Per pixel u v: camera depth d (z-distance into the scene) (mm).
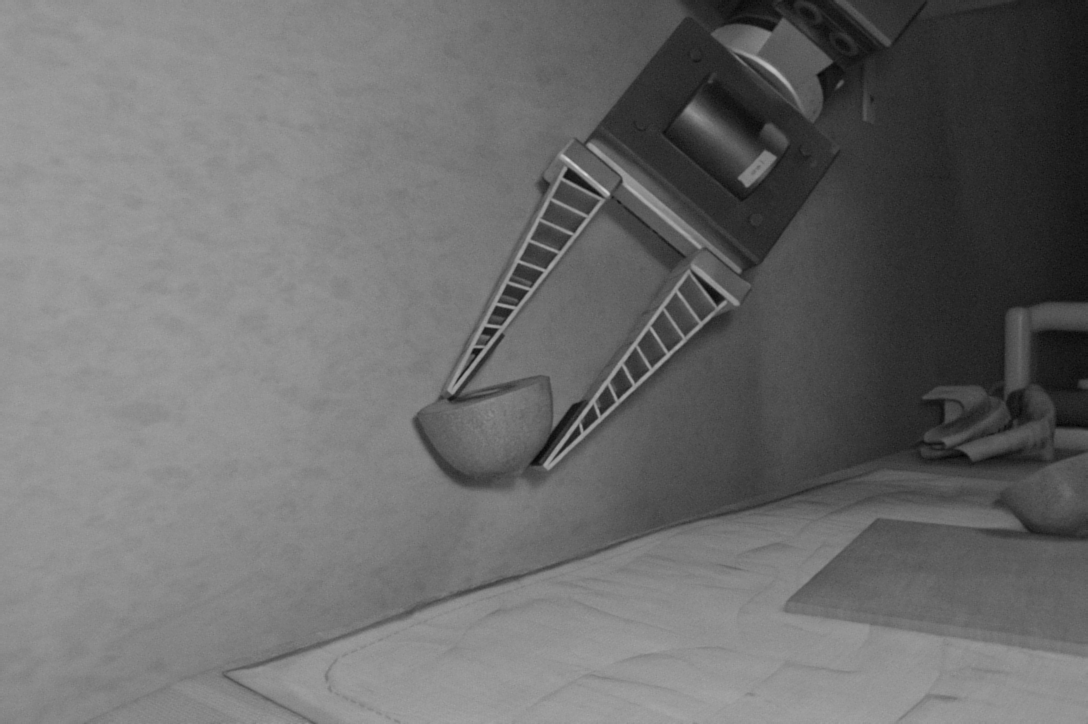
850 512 553
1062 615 346
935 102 965
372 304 405
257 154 361
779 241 700
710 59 401
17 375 296
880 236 856
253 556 363
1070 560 425
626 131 388
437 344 435
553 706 277
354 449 400
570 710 274
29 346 299
